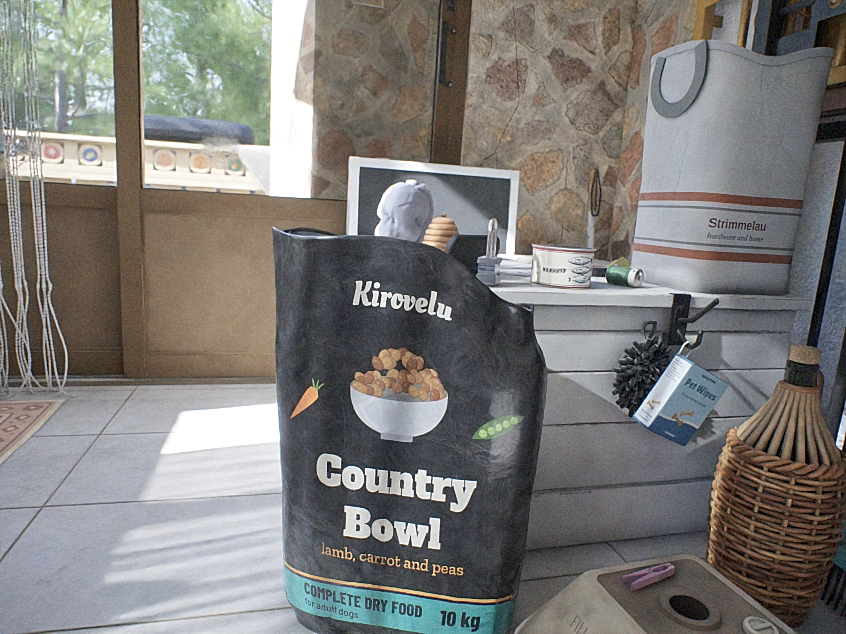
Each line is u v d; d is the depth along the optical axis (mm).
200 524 972
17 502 998
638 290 952
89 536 915
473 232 1691
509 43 1728
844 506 751
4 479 1073
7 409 1404
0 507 978
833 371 1151
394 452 657
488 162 1787
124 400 1533
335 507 676
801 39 1124
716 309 964
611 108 1853
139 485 1089
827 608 847
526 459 657
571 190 1876
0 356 1461
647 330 939
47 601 761
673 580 657
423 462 652
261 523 989
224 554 894
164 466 1173
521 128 1791
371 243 632
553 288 903
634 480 995
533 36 1741
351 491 670
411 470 656
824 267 1058
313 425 672
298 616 746
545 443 933
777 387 798
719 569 825
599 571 662
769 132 935
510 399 638
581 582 649
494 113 1759
